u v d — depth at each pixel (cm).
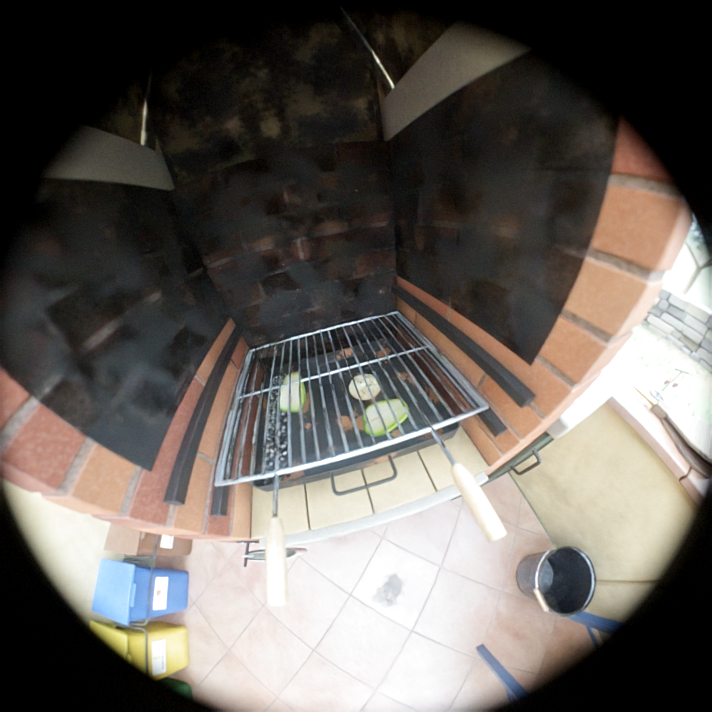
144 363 19.5
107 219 13.2
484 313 25.9
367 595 57.9
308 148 28.1
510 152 11.9
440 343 41.3
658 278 7.0
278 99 21.0
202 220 31.8
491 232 20.0
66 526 31.1
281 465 39.4
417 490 32.4
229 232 35.1
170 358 24.5
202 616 47.5
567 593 33.0
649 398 26.9
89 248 11.5
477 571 57.0
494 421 27.9
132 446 15.0
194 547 73.4
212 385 31.7
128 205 16.1
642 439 26.0
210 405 29.7
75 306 10.6
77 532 34.5
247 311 49.3
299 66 16.7
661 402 23.8
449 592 53.5
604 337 11.3
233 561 69.8
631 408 29.1
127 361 16.9
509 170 13.2
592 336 12.3
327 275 48.2
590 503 40.6
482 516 17.0
